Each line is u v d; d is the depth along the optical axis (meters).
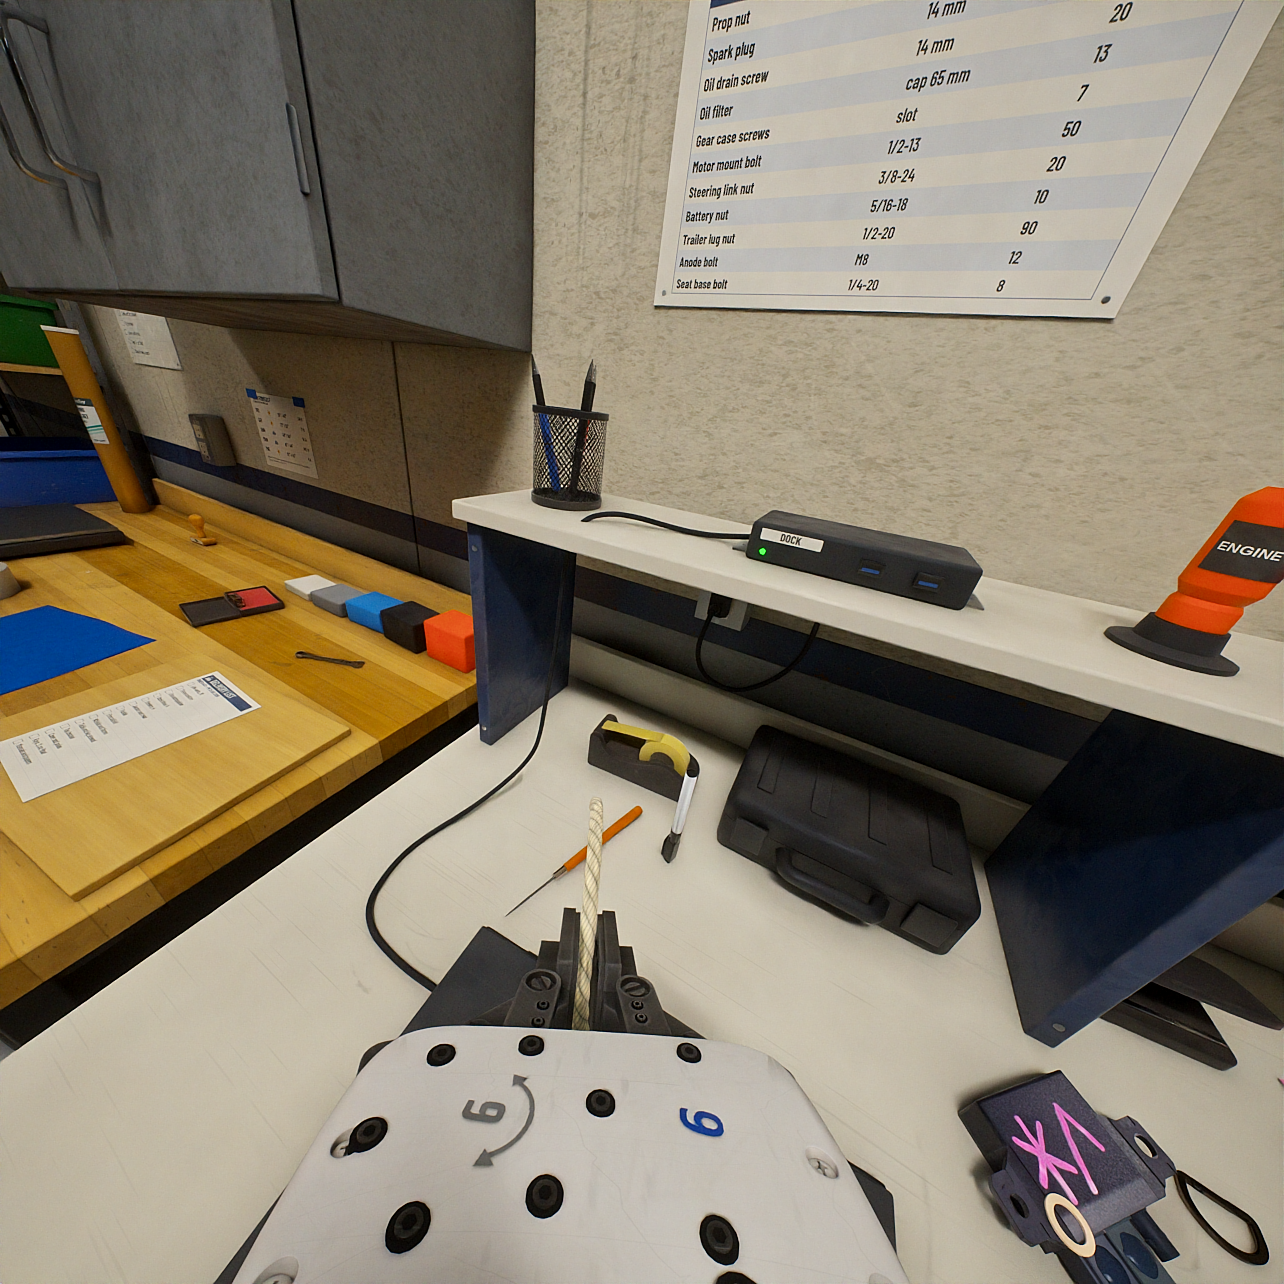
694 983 0.389
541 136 0.525
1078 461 0.413
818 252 0.443
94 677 0.652
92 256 0.557
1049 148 0.352
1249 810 0.275
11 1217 0.248
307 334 0.843
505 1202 0.064
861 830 0.455
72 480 1.344
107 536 1.057
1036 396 0.410
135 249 0.506
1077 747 0.499
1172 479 0.389
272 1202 0.263
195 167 0.411
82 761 0.505
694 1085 0.089
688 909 0.447
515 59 0.477
